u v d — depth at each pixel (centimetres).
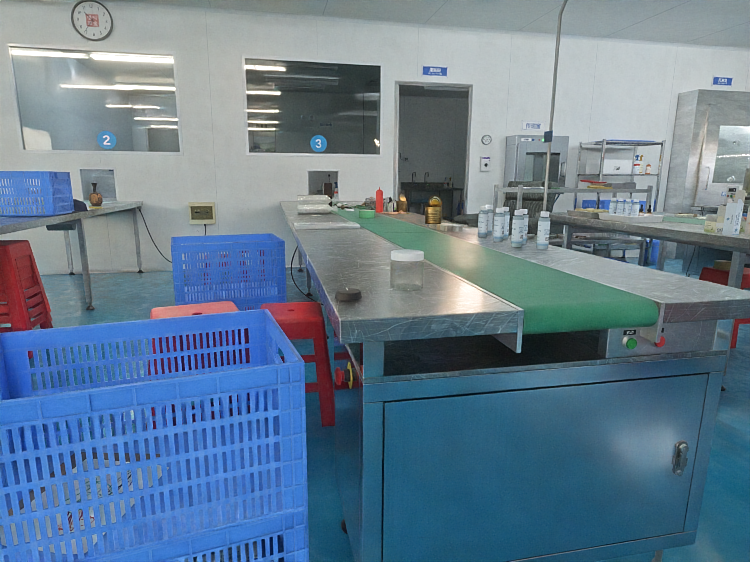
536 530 108.0
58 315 361.3
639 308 97.2
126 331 119.9
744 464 175.9
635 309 96.9
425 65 553.5
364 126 997.0
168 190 525.3
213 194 535.7
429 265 138.6
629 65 605.5
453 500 101.7
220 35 504.6
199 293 288.0
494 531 105.6
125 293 431.8
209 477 92.0
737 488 162.1
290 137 971.6
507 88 579.4
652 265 593.8
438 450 98.4
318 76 822.5
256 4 485.9
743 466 174.7
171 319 123.2
